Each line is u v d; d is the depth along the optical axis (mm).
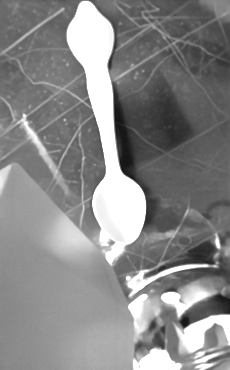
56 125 124
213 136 136
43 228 71
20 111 119
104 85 117
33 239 63
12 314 51
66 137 127
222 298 130
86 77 117
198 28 112
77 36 107
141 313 138
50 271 65
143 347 126
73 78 116
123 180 136
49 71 114
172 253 166
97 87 117
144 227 154
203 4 107
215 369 100
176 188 146
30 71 112
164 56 116
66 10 103
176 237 160
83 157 133
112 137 124
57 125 125
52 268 66
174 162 140
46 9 102
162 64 118
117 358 82
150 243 160
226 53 118
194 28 112
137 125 129
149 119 129
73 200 142
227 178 148
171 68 119
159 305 136
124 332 91
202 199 151
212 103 128
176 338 119
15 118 121
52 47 109
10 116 120
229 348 108
